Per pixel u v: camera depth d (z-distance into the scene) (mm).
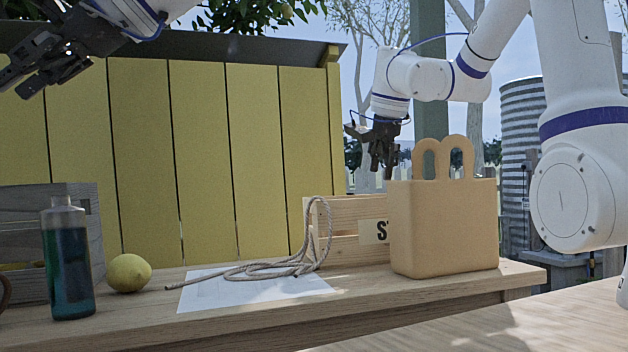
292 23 3476
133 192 1382
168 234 1437
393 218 1098
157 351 785
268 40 1523
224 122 1489
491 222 1133
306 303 868
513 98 4655
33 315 808
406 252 1061
